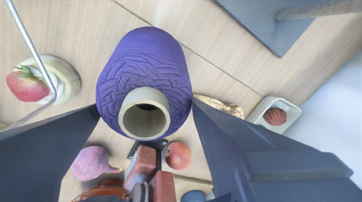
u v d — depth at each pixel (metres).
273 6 0.217
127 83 0.092
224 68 0.272
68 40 0.208
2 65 0.211
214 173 0.070
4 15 0.182
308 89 0.337
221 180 0.061
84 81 0.242
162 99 0.091
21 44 0.201
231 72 0.279
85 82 0.243
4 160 0.055
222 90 0.298
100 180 0.388
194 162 0.415
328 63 0.306
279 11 0.220
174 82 0.096
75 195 0.405
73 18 0.195
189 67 0.260
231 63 0.269
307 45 0.275
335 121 0.295
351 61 0.309
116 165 0.367
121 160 0.360
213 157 0.068
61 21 0.195
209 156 0.075
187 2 0.207
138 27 0.202
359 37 0.285
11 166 0.057
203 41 0.240
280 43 0.250
